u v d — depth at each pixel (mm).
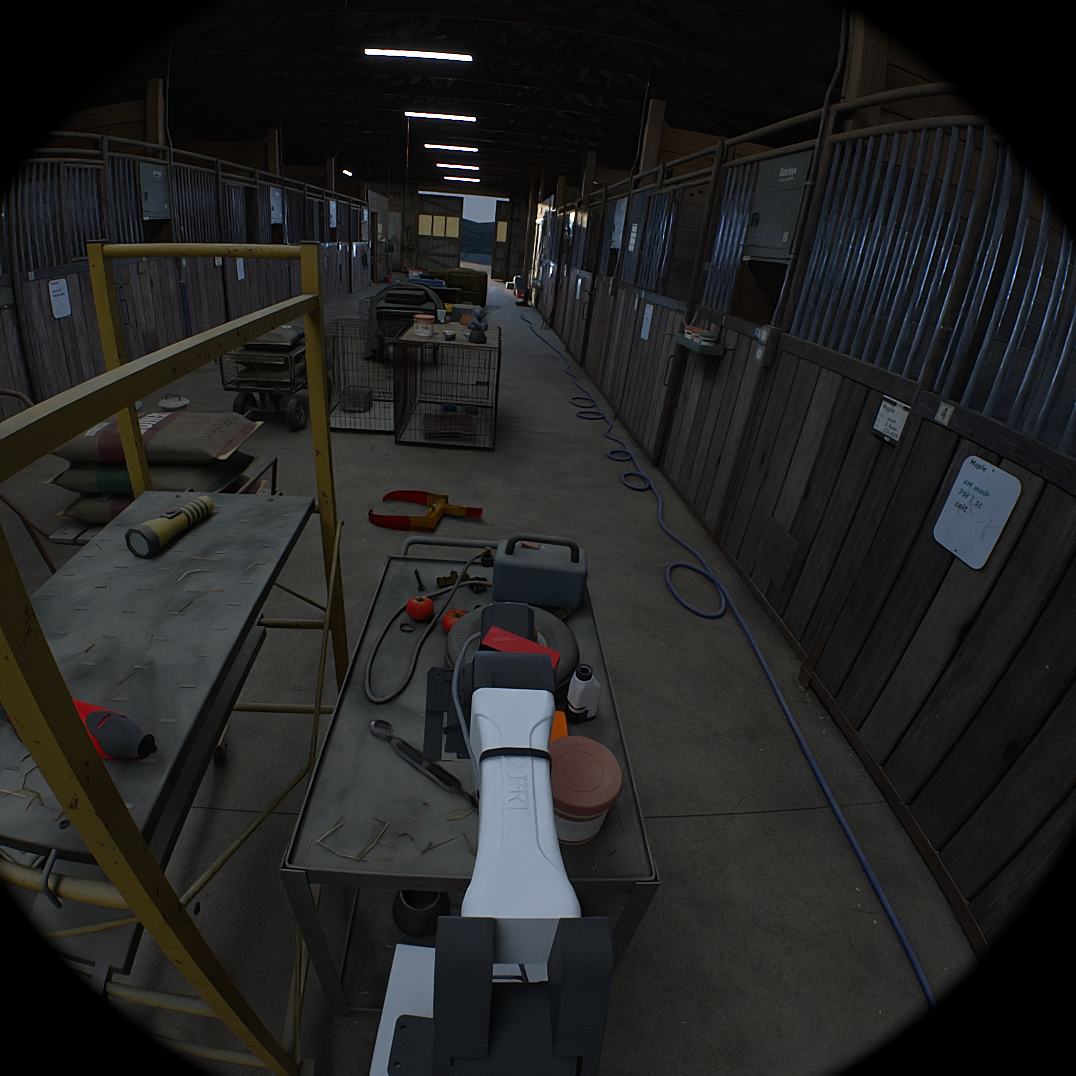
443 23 8804
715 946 1273
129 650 706
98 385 384
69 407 344
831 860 1499
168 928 469
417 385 5824
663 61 7489
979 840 1285
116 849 396
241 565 915
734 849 1524
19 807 479
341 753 855
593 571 2820
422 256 21900
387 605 1206
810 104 5915
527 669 451
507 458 4148
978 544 1397
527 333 9865
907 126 1665
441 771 841
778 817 1628
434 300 6439
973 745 1361
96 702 620
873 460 1938
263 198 7433
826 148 2173
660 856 1493
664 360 4079
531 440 4576
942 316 1609
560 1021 252
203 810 1461
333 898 1302
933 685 1540
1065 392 2826
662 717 1972
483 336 3953
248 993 1071
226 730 1549
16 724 321
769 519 2644
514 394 5874
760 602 2683
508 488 3653
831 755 1864
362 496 3334
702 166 5252
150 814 510
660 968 1221
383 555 2762
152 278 4931
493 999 279
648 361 4450
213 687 676
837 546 2129
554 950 278
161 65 6878
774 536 2592
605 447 4599
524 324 10912
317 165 17621
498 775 356
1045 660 1170
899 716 1655
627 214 5485
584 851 749
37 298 3371
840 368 2129
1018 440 1276
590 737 935
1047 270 2464
